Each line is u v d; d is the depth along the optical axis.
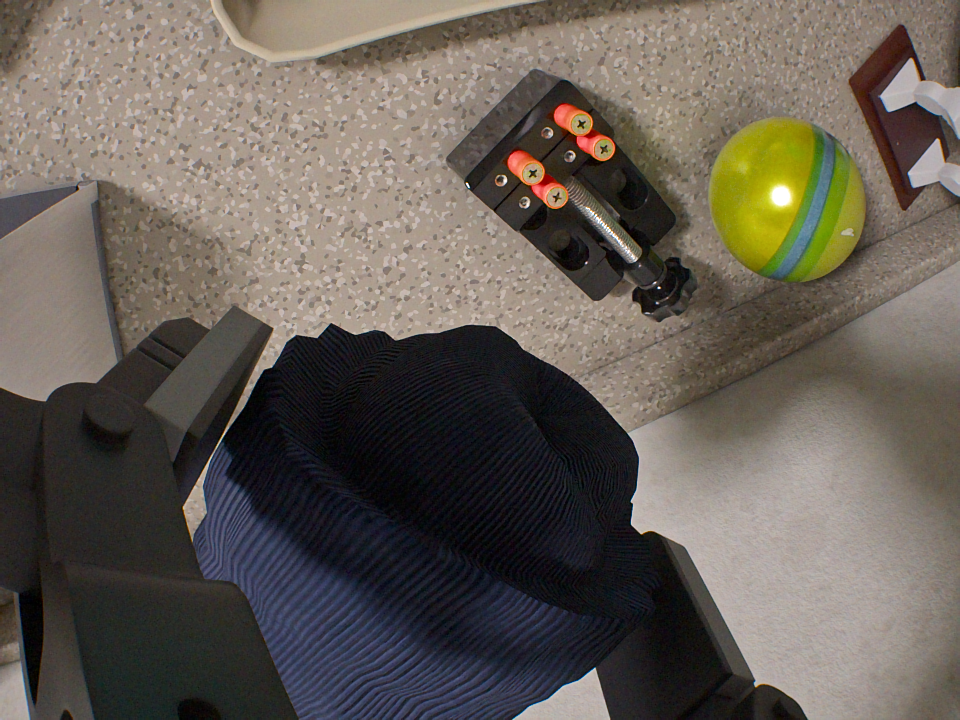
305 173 0.255
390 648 0.081
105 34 0.195
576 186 0.263
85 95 0.205
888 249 0.365
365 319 0.299
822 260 0.264
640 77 0.274
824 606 0.229
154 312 0.263
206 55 0.215
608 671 0.097
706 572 0.261
